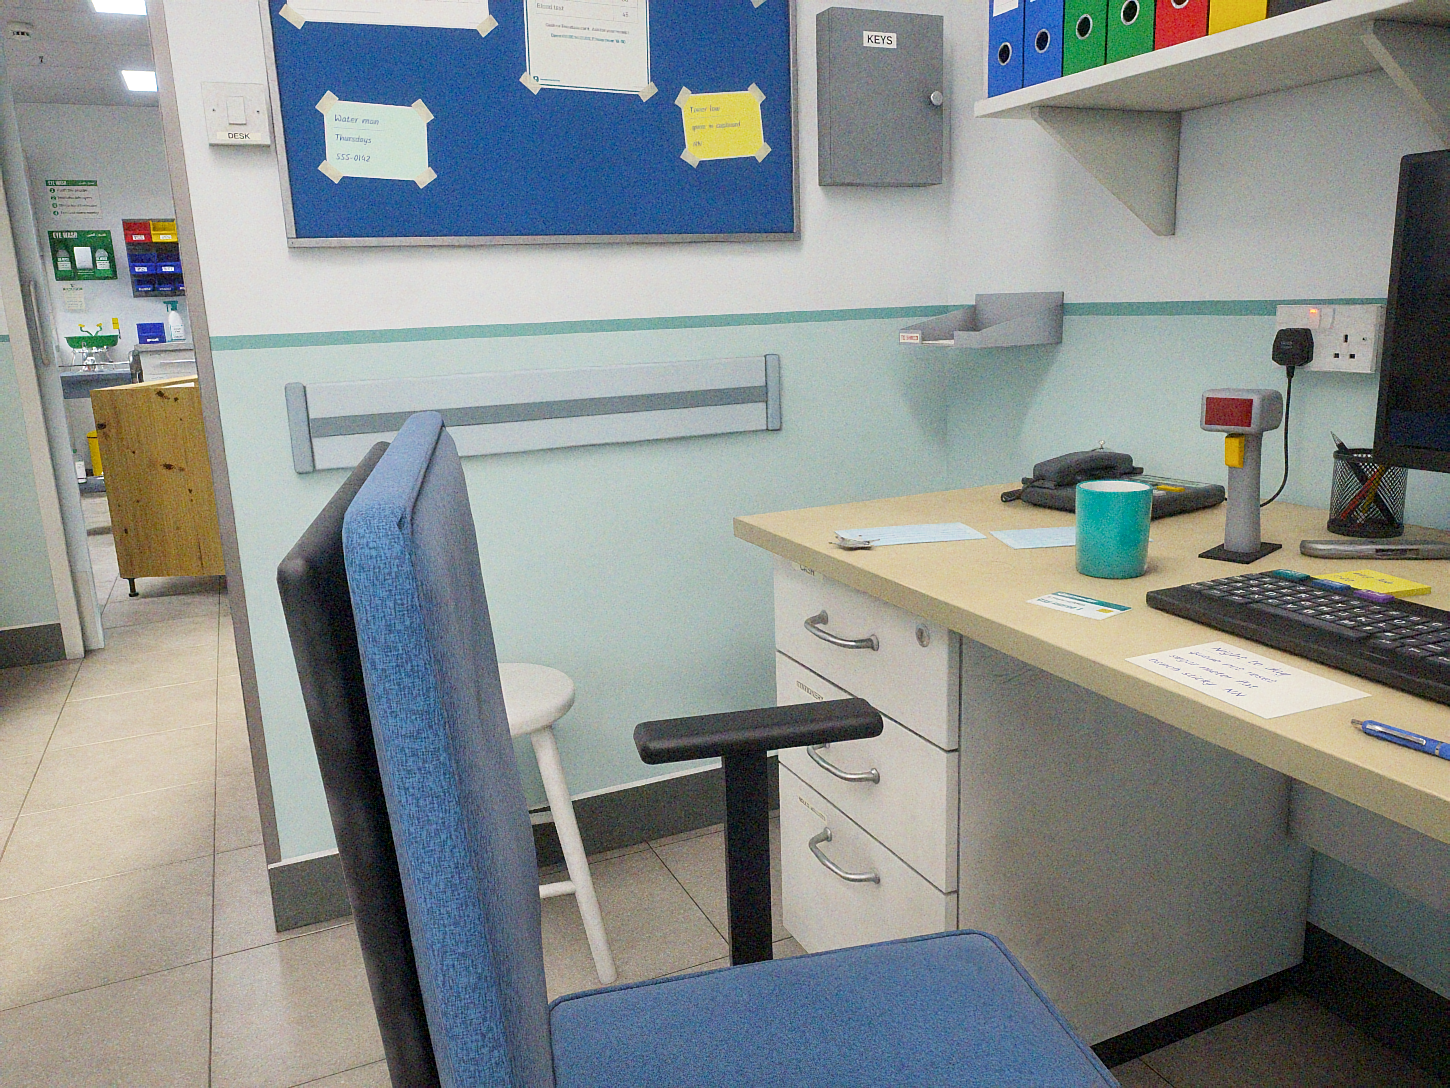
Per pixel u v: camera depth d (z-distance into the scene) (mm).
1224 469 1644
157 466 4076
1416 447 1149
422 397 1803
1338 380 1456
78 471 5322
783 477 2137
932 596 1128
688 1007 921
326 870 1900
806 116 2015
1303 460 1519
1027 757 1301
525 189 1814
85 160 6663
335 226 1705
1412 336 1138
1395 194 1355
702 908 1914
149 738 2782
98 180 6710
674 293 1973
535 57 1781
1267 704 806
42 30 4900
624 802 2118
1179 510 1468
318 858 1890
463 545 660
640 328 1959
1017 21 1512
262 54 1634
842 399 2159
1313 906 1594
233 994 1720
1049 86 1461
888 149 2030
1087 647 950
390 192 1729
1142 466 1793
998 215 2044
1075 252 1873
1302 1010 1591
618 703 2080
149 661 3406
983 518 1498
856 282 2123
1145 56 1308
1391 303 1154
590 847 2106
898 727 1340
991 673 1253
